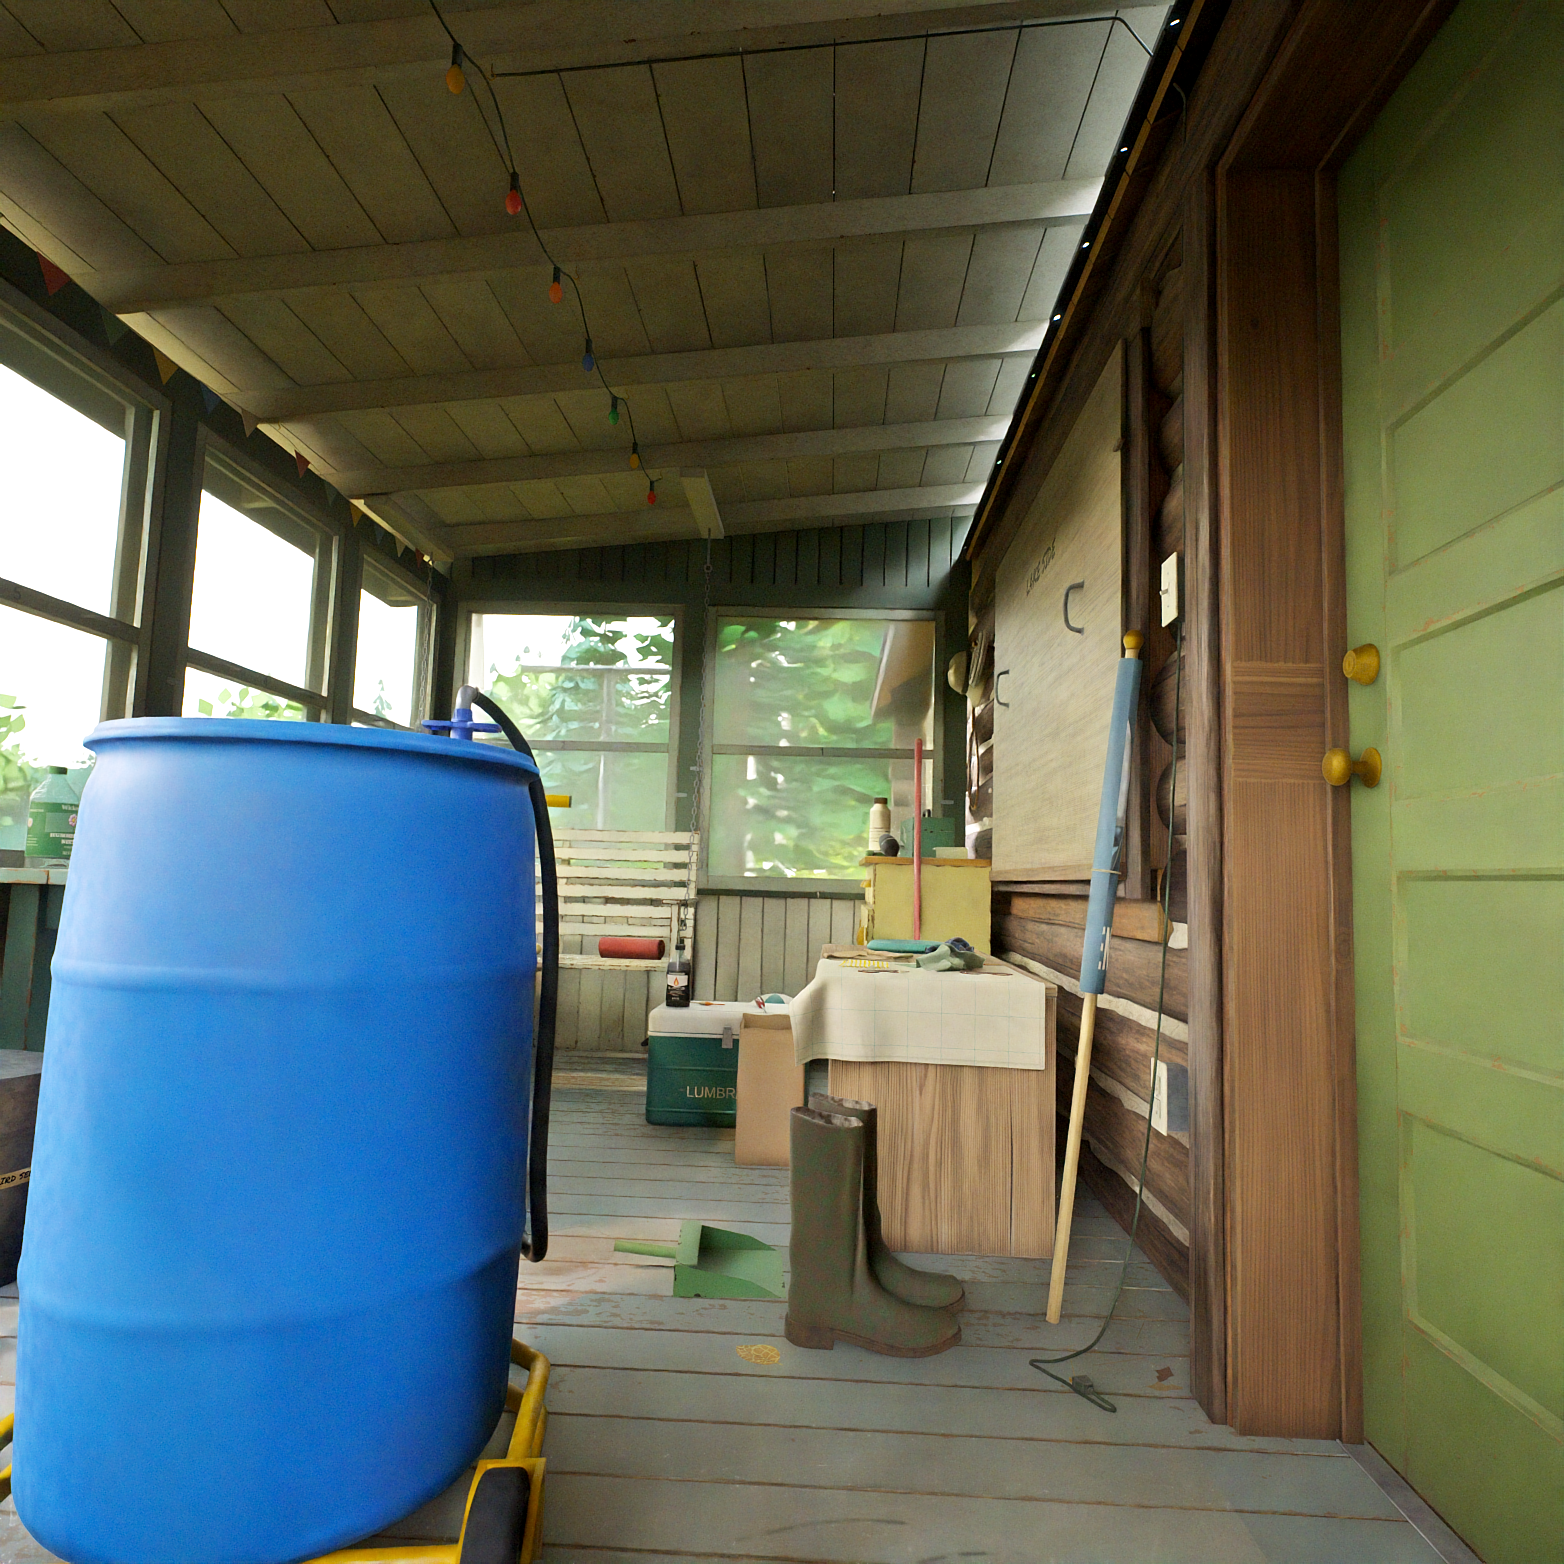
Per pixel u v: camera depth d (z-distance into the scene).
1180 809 1.813
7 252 2.160
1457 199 1.295
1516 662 1.159
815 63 2.004
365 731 1.052
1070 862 2.350
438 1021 1.073
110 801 1.033
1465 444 1.264
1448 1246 1.256
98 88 1.845
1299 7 1.339
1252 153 1.568
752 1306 1.811
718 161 2.253
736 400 3.361
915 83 2.072
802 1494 1.260
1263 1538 1.201
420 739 1.087
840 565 4.626
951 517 4.617
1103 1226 2.300
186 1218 0.954
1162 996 1.724
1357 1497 1.290
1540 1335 1.091
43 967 2.116
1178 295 1.807
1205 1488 1.299
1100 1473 1.325
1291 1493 1.294
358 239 2.426
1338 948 1.475
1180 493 1.842
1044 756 2.673
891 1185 2.118
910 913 3.584
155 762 1.026
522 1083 1.216
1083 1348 1.685
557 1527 1.182
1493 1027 1.182
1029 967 3.246
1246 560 1.546
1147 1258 2.109
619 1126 3.083
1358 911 1.468
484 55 1.822
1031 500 3.031
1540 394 1.131
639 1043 4.419
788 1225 2.243
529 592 4.610
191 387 2.780
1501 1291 1.156
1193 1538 1.197
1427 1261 1.298
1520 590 1.140
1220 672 1.562
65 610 2.353
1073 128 2.231
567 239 2.433
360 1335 1.000
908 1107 2.132
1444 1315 1.260
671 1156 2.769
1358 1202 1.441
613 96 2.049
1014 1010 2.126
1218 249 1.620
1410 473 1.385
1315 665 1.527
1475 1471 1.175
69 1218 0.976
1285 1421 1.428
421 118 2.070
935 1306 1.791
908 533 4.605
